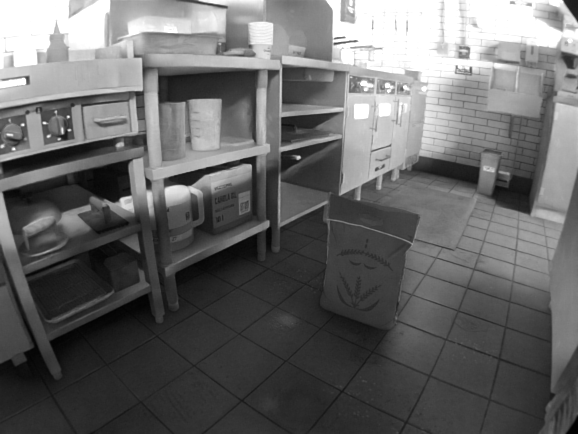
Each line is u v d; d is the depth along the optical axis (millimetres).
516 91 2425
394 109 2392
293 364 999
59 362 929
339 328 1151
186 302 1279
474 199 2489
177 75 1702
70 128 767
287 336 1115
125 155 891
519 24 2250
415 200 2423
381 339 1098
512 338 1039
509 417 739
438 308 1238
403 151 2772
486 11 2401
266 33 1193
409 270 1513
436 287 1376
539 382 833
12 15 1052
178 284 1395
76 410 772
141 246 1039
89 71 725
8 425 672
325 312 1237
